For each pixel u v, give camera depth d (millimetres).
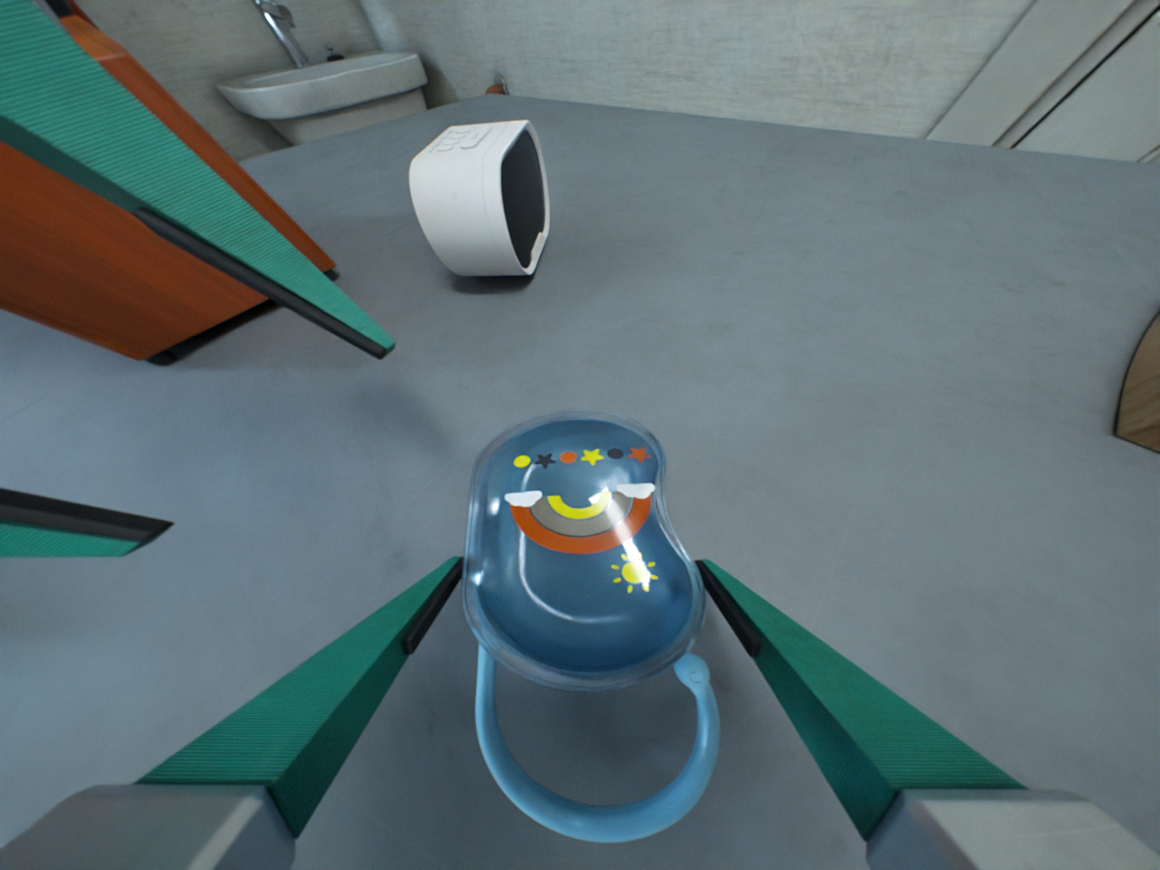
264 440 159
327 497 138
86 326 166
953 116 341
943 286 180
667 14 434
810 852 74
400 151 413
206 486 147
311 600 115
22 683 108
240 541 130
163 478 151
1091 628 92
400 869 78
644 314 188
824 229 223
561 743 88
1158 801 74
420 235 272
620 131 382
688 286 200
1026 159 255
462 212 158
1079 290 169
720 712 89
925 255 197
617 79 534
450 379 172
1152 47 260
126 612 118
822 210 238
